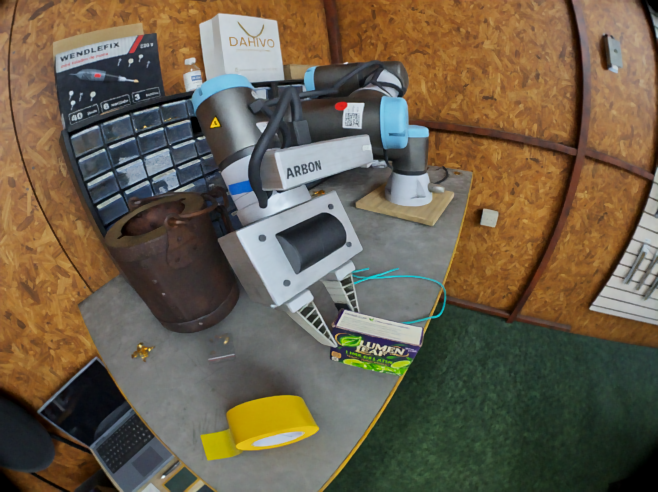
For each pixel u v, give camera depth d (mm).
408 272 447
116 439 343
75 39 209
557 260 923
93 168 394
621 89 354
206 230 340
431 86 870
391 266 466
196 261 323
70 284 396
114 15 260
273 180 147
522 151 807
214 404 253
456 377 1017
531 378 877
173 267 295
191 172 526
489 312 1276
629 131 422
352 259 496
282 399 201
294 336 351
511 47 578
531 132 741
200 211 305
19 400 194
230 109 195
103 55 249
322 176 162
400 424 865
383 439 807
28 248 294
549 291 1017
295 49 782
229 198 669
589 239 768
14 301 258
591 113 520
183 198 376
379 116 228
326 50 925
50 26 144
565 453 406
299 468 180
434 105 915
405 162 587
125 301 426
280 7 633
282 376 293
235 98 195
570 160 687
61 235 366
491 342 1152
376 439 810
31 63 164
